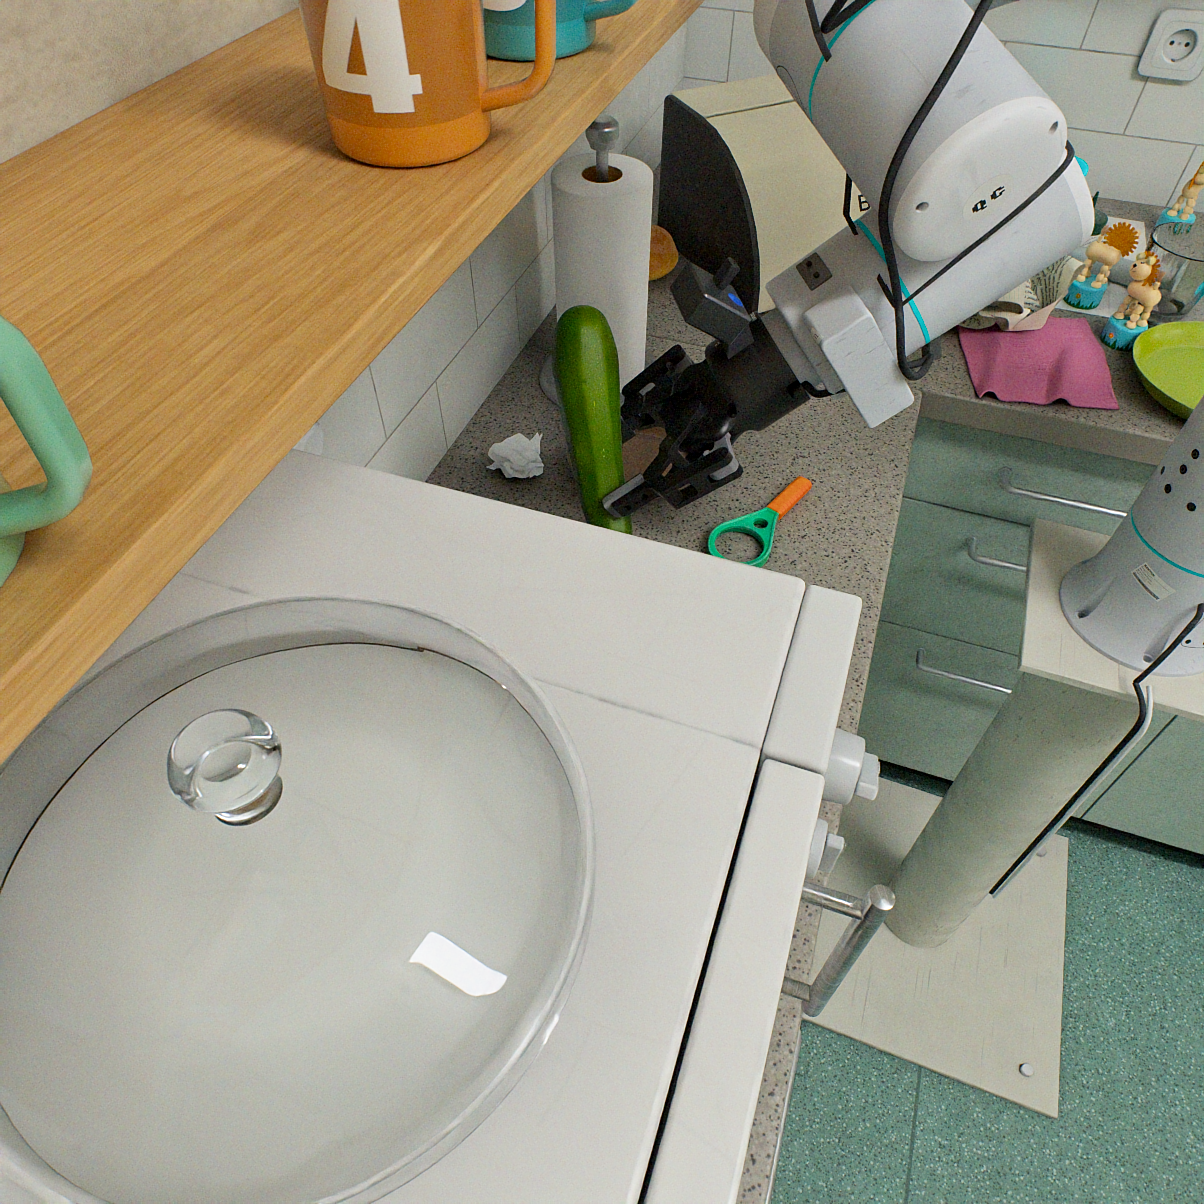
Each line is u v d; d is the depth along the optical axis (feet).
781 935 1.091
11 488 0.795
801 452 3.065
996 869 4.009
